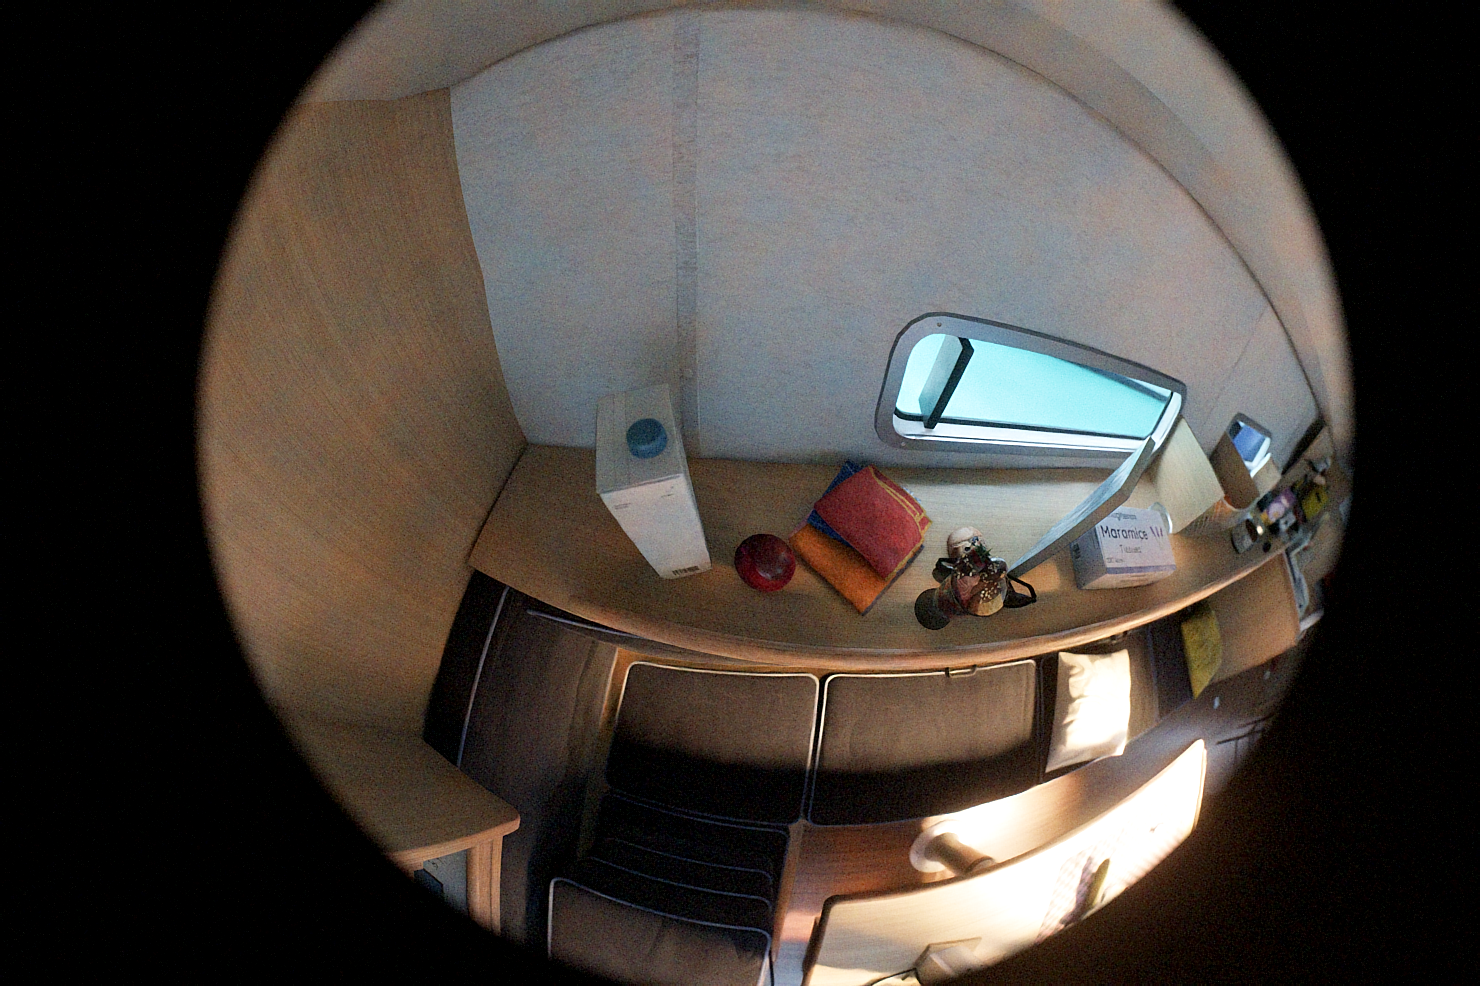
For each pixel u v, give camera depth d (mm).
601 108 197
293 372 81
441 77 97
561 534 359
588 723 460
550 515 373
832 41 161
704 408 408
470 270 280
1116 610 287
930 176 243
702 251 309
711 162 246
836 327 351
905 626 313
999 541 379
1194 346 293
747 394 397
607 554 351
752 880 238
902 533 358
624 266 314
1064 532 253
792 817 420
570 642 453
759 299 337
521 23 83
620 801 403
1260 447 375
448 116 150
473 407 331
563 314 340
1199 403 352
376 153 93
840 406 404
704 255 311
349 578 132
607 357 371
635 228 288
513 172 225
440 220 210
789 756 528
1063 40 68
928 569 357
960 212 263
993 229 269
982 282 313
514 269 304
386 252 157
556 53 144
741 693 628
